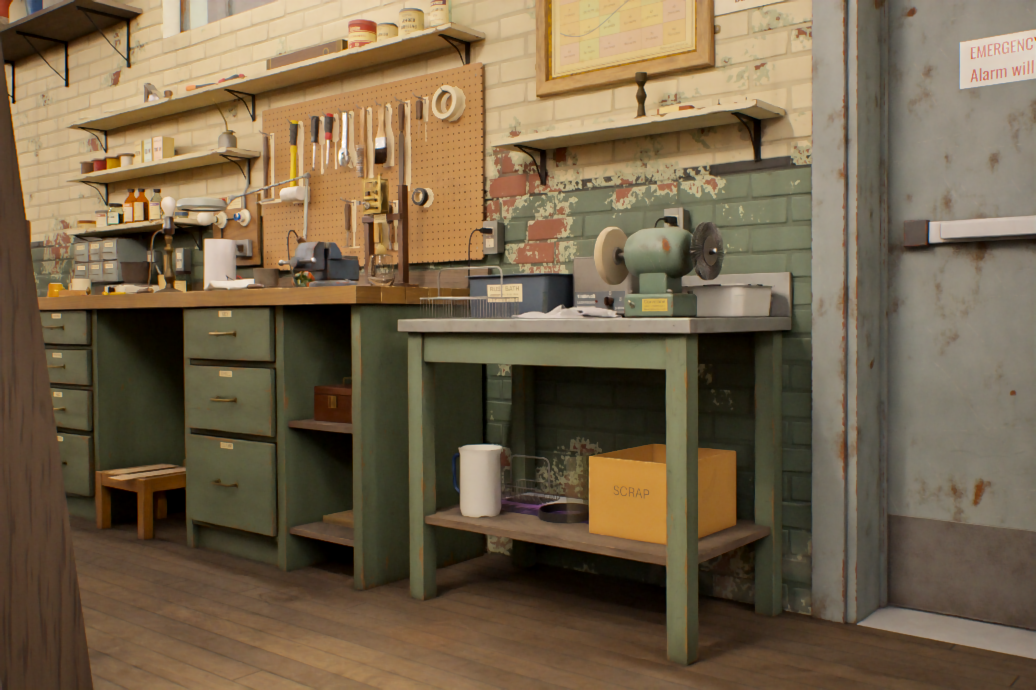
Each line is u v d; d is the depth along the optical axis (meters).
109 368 3.894
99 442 3.865
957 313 2.581
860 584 2.584
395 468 3.009
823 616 2.601
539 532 2.577
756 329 2.487
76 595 0.417
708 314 2.544
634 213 2.965
